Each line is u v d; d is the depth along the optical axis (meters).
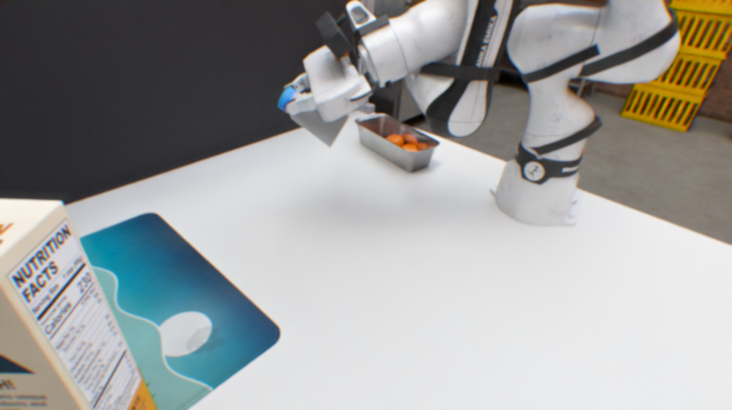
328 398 0.470
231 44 0.881
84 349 0.282
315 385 0.483
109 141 0.778
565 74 0.655
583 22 0.614
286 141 1.061
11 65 0.626
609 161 2.792
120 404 0.331
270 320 0.559
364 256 0.687
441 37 0.577
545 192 0.760
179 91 0.839
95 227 0.716
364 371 0.502
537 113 0.712
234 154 0.983
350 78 0.559
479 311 0.595
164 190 0.830
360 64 1.199
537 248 0.730
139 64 0.761
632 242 0.760
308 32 1.022
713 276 0.689
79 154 0.749
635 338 0.568
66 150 0.730
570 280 0.662
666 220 2.192
